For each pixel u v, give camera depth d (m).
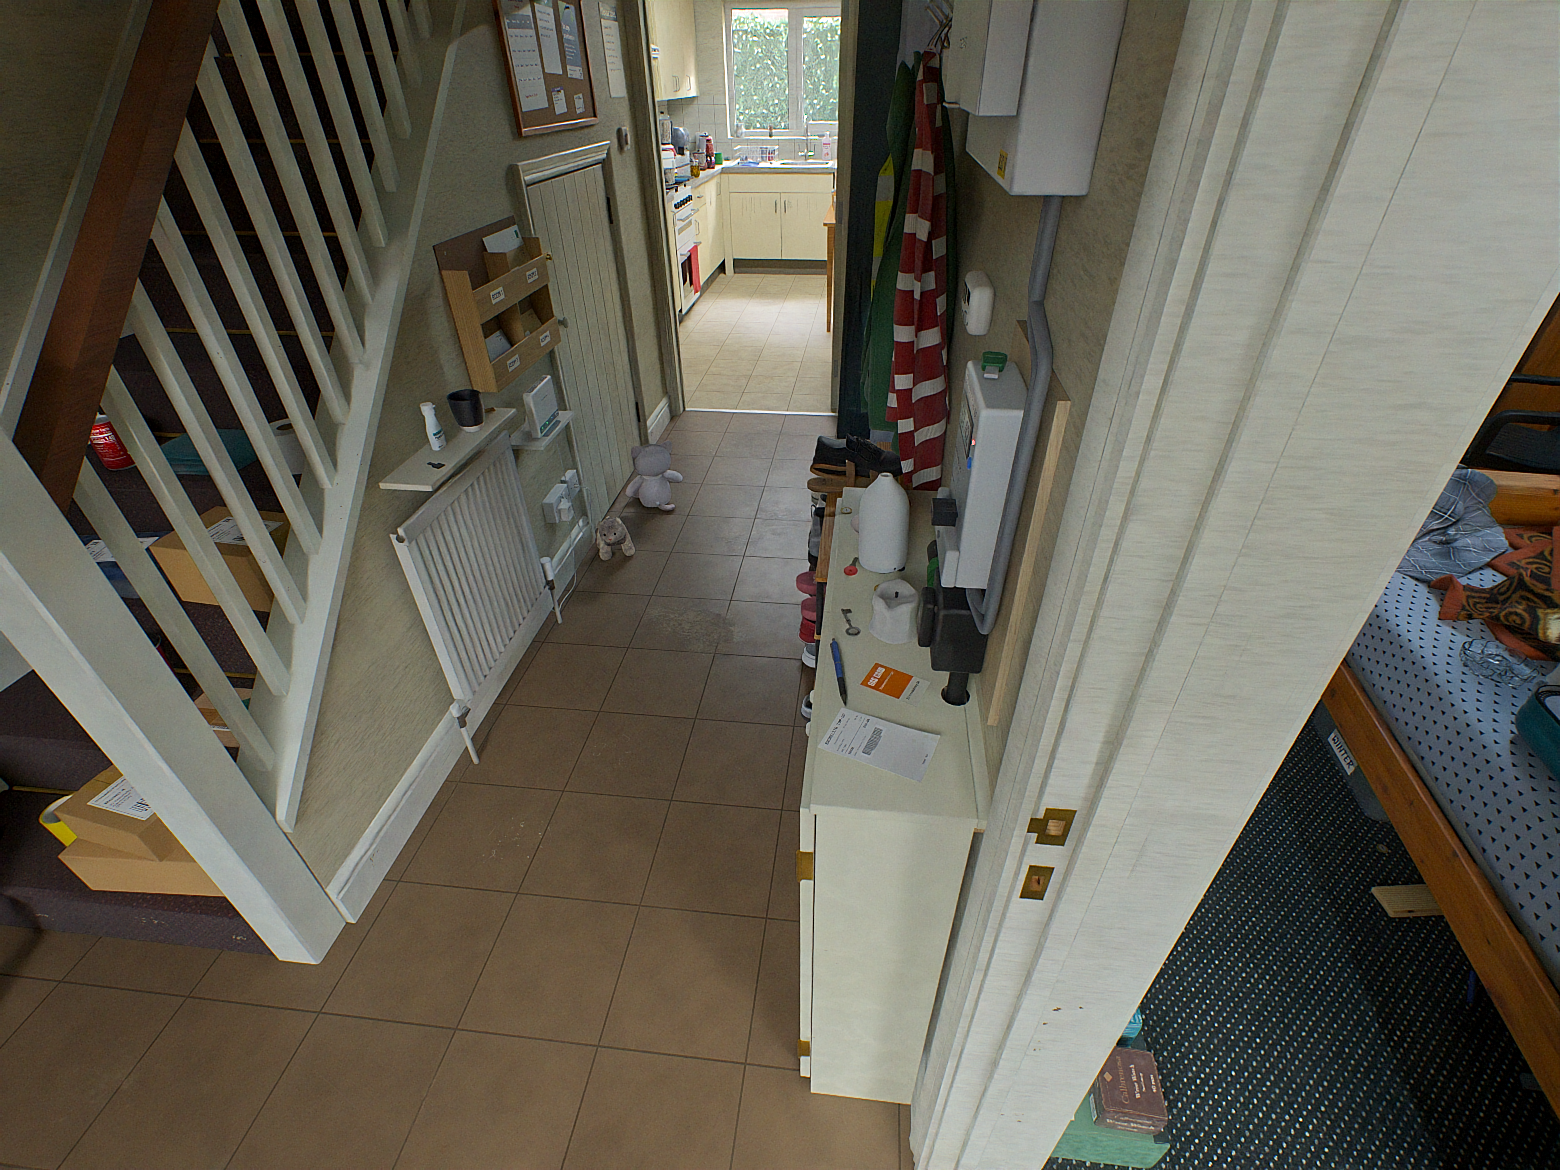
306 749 1.471
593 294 2.872
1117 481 0.464
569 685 2.282
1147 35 0.483
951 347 1.563
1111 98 0.552
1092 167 0.585
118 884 1.477
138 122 1.121
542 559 2.390
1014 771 0.678
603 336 3.004
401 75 1.799
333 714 1.563
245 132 2.059
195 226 2.008
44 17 1.718
